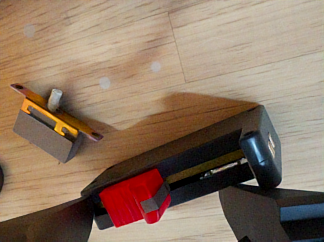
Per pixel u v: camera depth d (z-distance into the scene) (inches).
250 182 8.71
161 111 8.94
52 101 9.33
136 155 9.43
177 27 8.34
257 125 6.48
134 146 9.39
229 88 8.33
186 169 7.62
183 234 9.59
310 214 5.04
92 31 8.96
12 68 9.90
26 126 9.59
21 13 9.42
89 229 7.58
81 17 8.96
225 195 7.45
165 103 8.86
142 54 8.73
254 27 7.85
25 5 9.33
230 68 8.21
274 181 6.16
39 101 9.50
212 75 8.37
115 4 8.63
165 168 7.48
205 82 8.45
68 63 9.37
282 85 7.97
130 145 9.41
